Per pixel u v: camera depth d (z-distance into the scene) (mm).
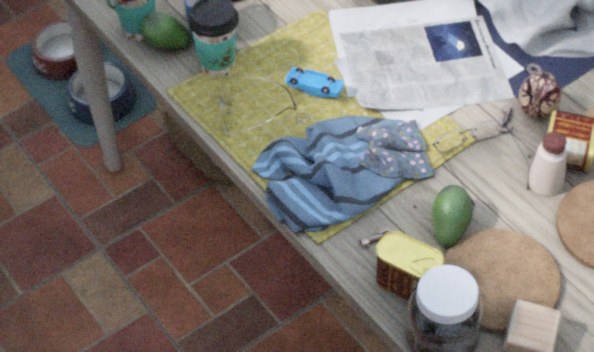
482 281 1708
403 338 1661
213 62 1967
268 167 1858
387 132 1857
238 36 2076
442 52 2038
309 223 1771
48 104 3020
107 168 2870
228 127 1927
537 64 2017
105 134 2748
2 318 2589
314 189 1816
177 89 1987
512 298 1687
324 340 2542
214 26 1895
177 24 2019
